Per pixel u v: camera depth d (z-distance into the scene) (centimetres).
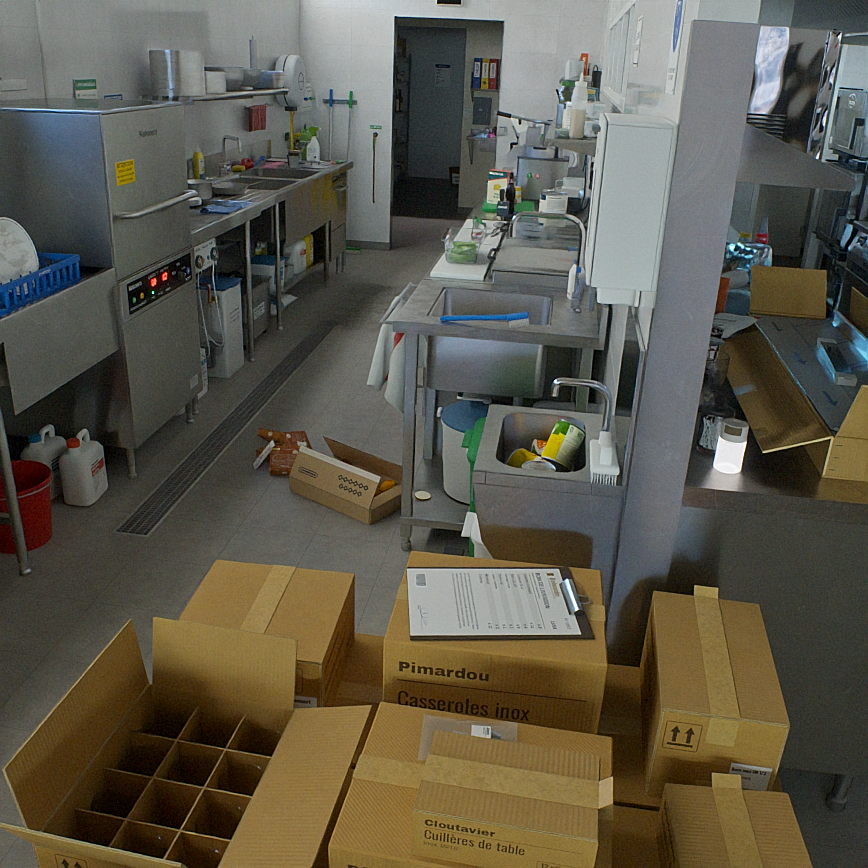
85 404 354.7
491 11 721.1
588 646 147.3
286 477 377.2
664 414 167.2
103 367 346.5
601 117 162.8
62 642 266.3
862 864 201.7
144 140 339.4
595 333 284.2
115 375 347.2
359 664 180.4
